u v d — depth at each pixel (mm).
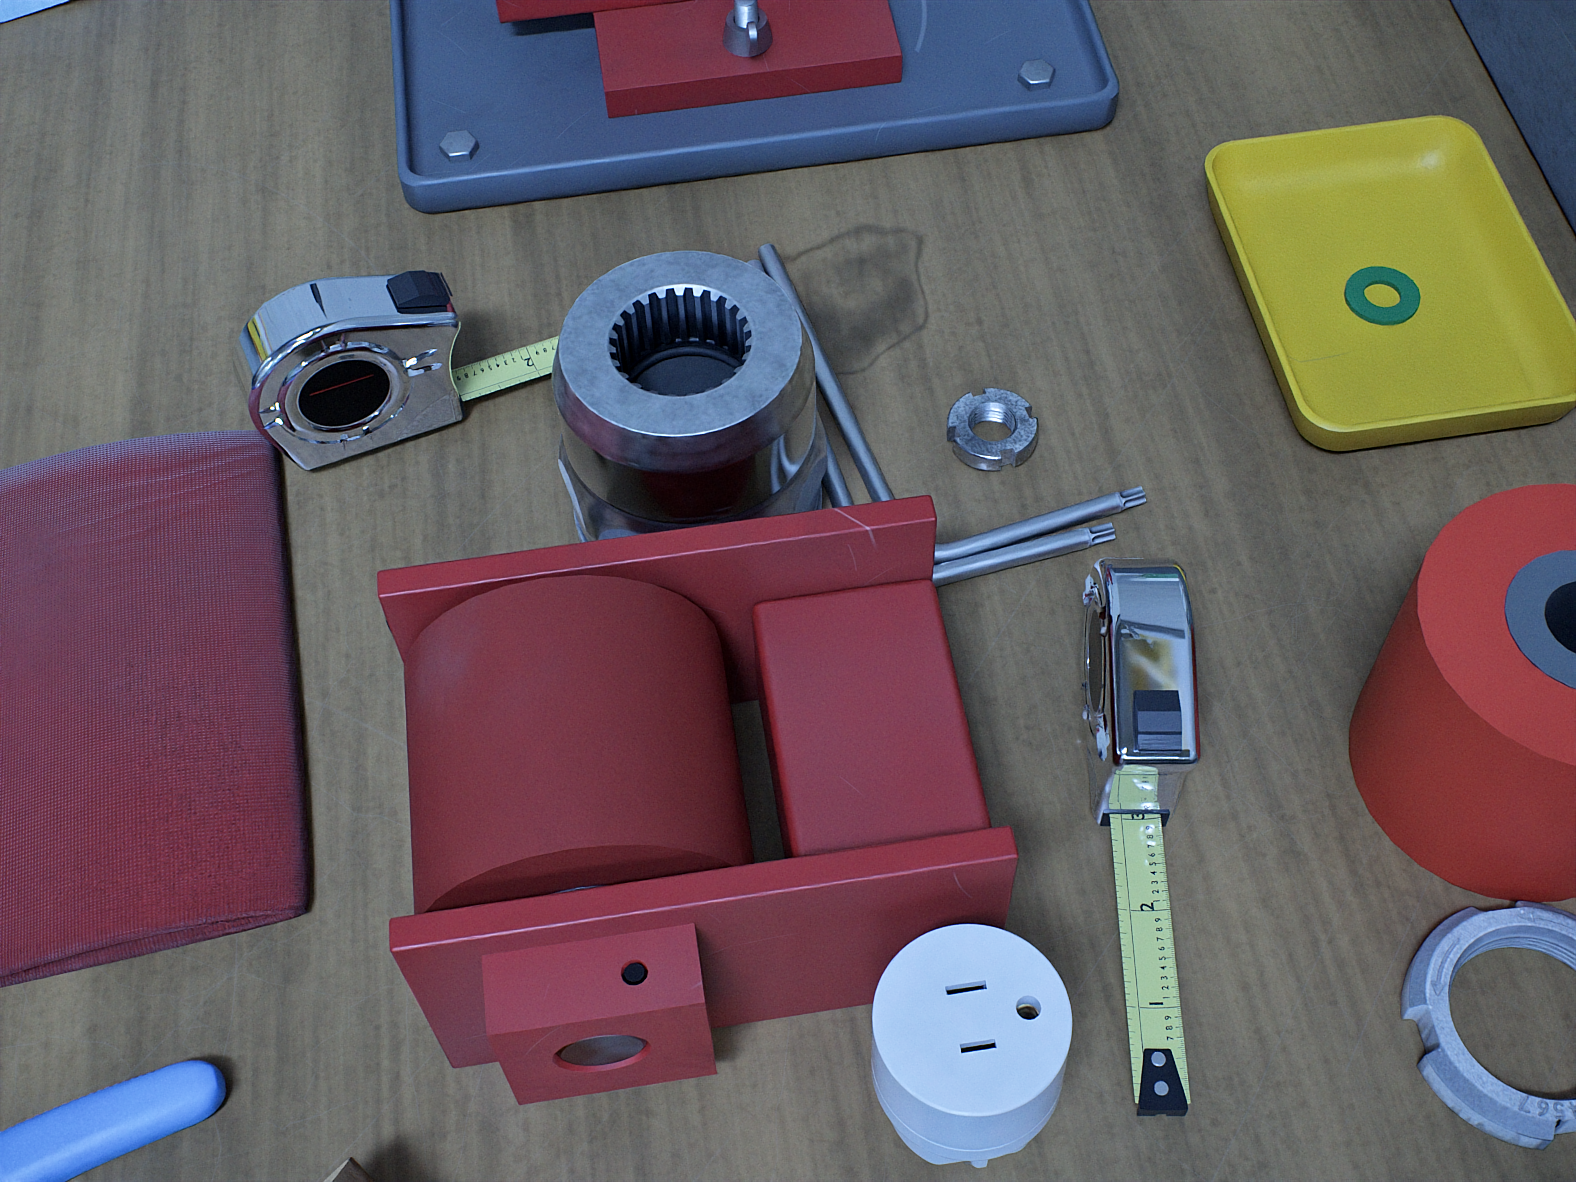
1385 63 637
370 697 507
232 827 474
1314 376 556
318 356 508
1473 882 464
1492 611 431
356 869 479
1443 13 651
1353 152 598
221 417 563
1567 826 430
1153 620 450
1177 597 453
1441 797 446
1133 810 473
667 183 611
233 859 470
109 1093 436
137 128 635
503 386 558
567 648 418
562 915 390
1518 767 418
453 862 400
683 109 619
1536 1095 439
